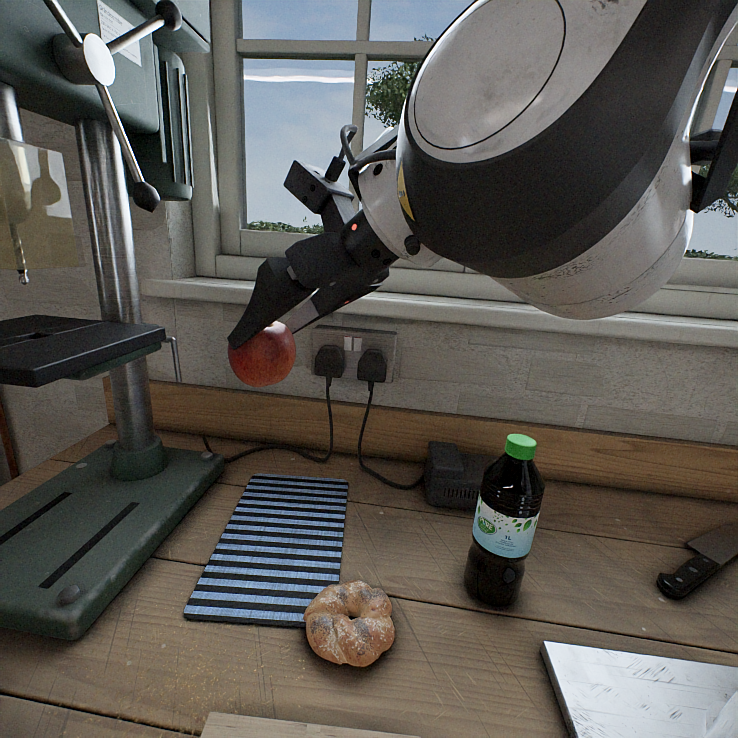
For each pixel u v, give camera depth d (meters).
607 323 0.613
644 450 0.675
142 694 0.344
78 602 0.385
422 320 0.685
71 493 0.539
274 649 0.389
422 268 0.760
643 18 0.102
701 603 0.475
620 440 0.675
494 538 0.420
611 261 0.159
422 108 0.134
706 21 0.101
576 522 0.605
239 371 0.389
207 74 0.690
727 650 0.420
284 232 0.776
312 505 0.599
